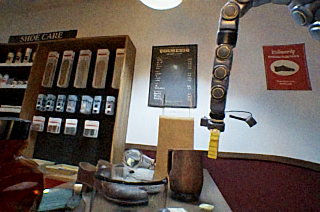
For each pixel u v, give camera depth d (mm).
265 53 1509
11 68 1903
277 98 1397
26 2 2317
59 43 1778
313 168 1237
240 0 438
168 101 1590
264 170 1286
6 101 2002
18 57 1854
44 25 2235
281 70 1442
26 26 2312
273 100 1400
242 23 1637
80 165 638
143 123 1596
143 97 1663
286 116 1348
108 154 1564
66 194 533
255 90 1454
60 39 1728
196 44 1669
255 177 1287
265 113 1389
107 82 1771
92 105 1730
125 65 1512
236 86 1499
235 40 466
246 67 1522
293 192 1231
